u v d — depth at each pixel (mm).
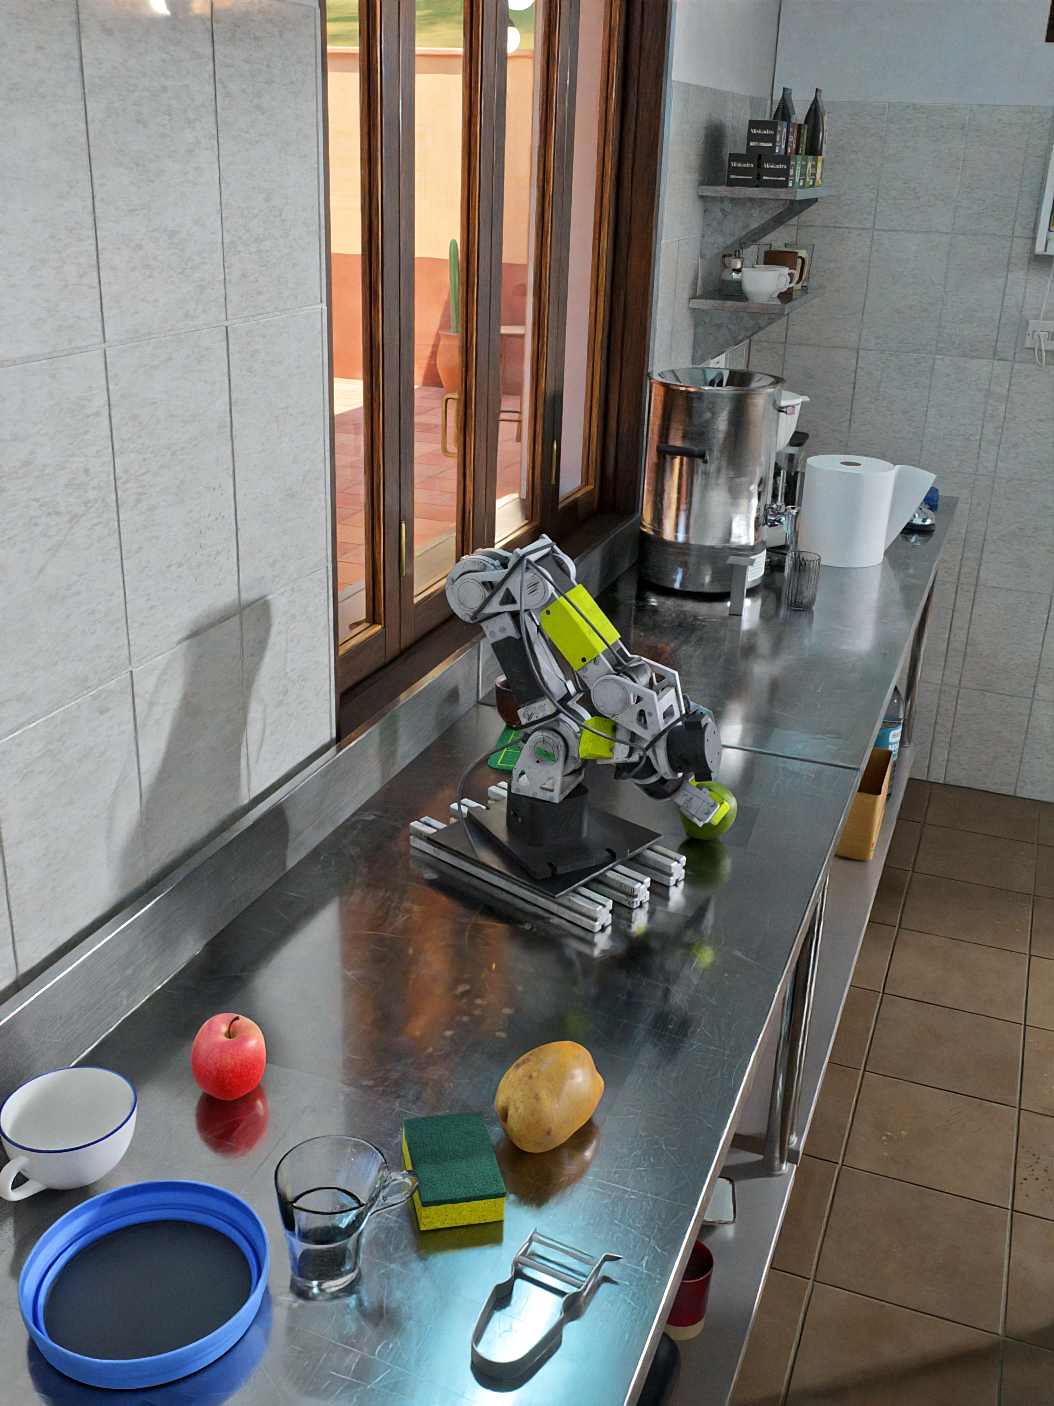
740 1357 1861
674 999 1417
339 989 1414
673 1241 1103
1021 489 3697
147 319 1272
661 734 1504
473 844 1577
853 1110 2665
